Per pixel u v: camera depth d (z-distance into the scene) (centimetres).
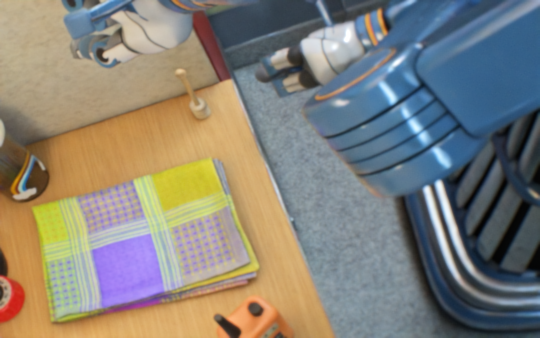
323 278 172.0
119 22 59.4
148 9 56.4
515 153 113.8
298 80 85.2
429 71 50.8
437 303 156.8
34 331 91.9
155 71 95.3
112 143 100.8
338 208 178.3
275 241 88.1
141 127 100.6
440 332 159.8
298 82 85.3
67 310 89.4
